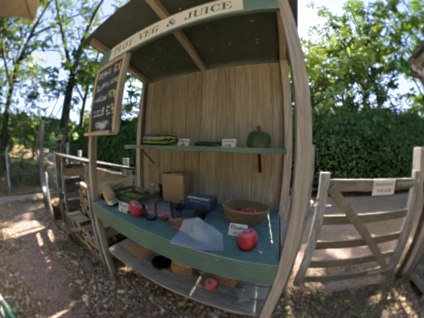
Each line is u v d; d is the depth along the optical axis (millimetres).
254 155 1011
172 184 1039
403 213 529
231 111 1068
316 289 805
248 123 1024
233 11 468
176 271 842
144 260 935
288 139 882
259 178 999
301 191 421
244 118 1034
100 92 805
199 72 1161
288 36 418
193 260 548
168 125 1269
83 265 923
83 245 1226
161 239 596
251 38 808
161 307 756
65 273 698
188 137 1196
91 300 570
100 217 826
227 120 1079
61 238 1167
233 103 1061
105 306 579
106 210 767
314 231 871
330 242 821
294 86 427
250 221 722
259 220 722
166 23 596
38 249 741
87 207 1455
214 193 1124
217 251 525
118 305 639
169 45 925
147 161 1364
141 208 767
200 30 785
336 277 750
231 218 763
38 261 593
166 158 1278
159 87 1316
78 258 997
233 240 607
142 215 793
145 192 1193
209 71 1128
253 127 1012
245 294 667
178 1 562
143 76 1293
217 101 1115
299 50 408
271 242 571
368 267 756
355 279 712
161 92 1305
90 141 874
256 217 712
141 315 630
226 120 1082
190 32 804
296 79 420
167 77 1346
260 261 451
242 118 1039
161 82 1308
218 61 1086
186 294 663
